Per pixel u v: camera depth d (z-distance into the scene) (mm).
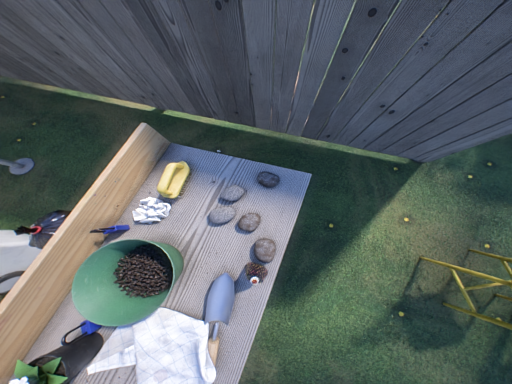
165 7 711
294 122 1283
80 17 853
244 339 401
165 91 1294
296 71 856
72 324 412
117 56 1056
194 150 564
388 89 831
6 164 1343
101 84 1418
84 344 368
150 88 1303
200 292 432
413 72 726
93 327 380
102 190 413
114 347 381
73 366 331
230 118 1449
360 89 869
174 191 482
